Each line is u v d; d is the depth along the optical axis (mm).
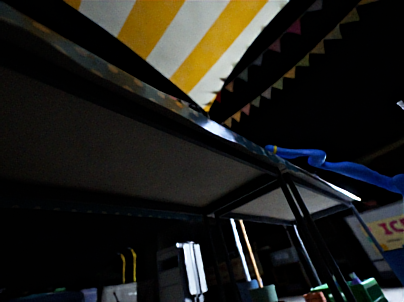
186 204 1165
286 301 2740
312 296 1112
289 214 1794
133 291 2671
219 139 708
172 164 787
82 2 1845
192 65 2449
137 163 739
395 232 2954
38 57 390
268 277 4156
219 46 2326
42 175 698
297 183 1067
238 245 2689
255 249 4551
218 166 865
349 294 768
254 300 2007
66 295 360
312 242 791
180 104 548
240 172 949
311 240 795
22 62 362
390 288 2399
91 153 648
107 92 463
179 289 2590
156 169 796
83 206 876
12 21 309
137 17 1968
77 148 618
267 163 922
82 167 700
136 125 582
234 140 647
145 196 980
